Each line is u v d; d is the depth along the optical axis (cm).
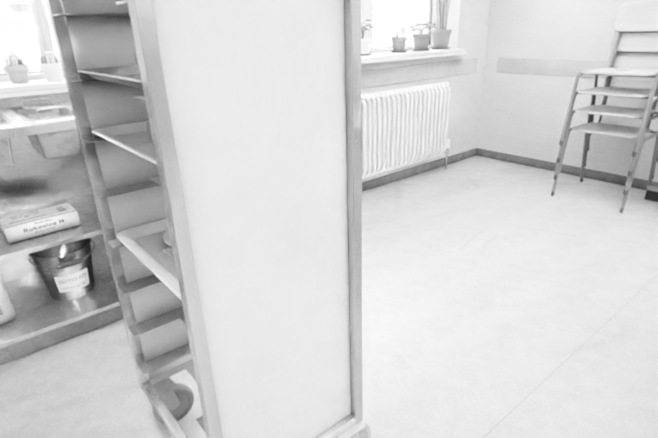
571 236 255.9
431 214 291.5
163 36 64.4
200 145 72.4
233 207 79.5
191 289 76.6
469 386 152.4
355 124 89.6
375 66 310.4
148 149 91.7
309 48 80.2
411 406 145.1
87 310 181.4
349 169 93.6
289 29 76.7
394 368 161.4
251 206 81.8
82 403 150.4
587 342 171.4
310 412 108.7
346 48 84.9
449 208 300.1
